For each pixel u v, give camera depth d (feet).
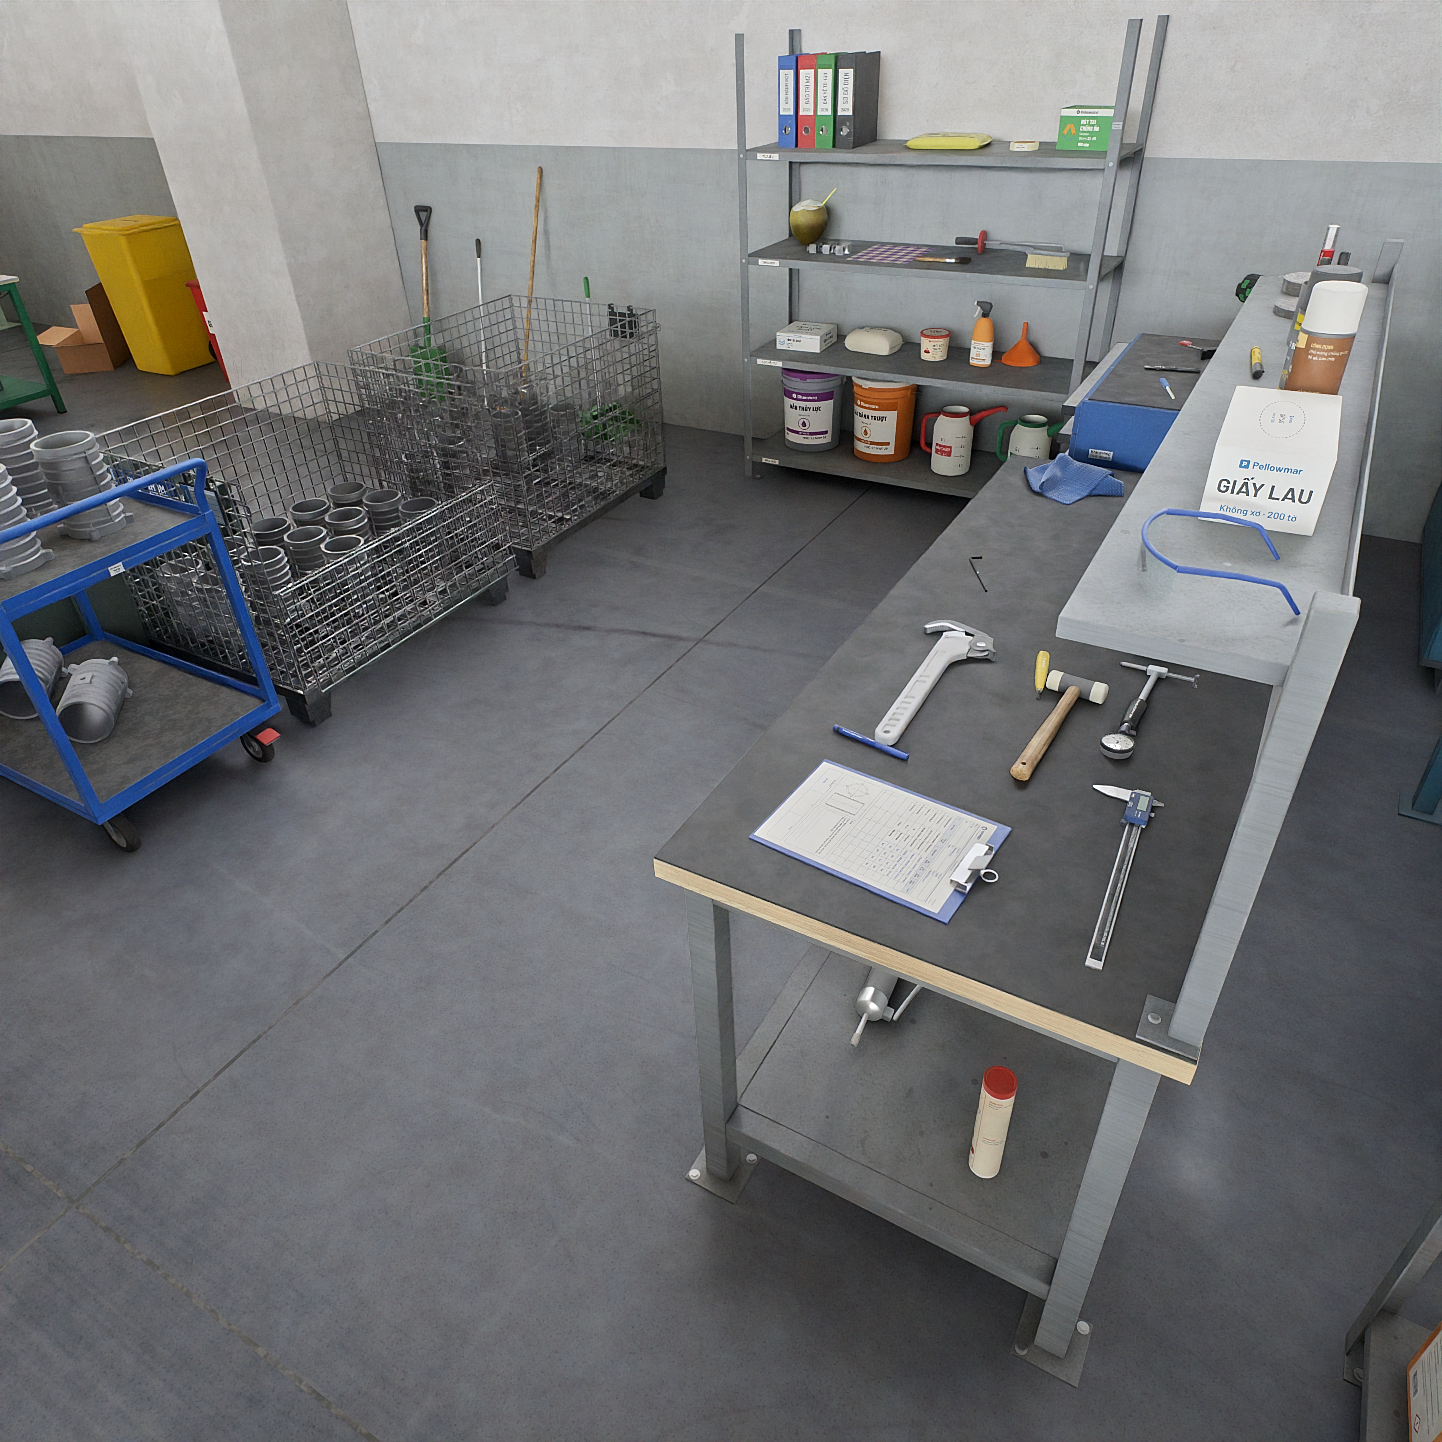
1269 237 12.482
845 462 15.456
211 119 16.737
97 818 8.691
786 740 5.613
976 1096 6.132
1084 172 13.120
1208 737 5.486
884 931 4.428
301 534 12.039
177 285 21.746
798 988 6.865
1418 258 11.863
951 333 15.034
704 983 5.388
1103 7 12.148
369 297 19.271
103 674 9.792
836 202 14.903
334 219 18.183
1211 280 13.022
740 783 5.316
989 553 7.413
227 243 18.050
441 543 12.660
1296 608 3.288
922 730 5.641
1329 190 11.956
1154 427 8.494
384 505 12.554
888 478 14.913
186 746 9.485
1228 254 12.786
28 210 24.765
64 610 11.032
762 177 15.265
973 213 14.041
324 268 18.263
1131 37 10.803
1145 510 4.034
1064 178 13.269
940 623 6.501
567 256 17.699
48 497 9.044
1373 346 5.730
